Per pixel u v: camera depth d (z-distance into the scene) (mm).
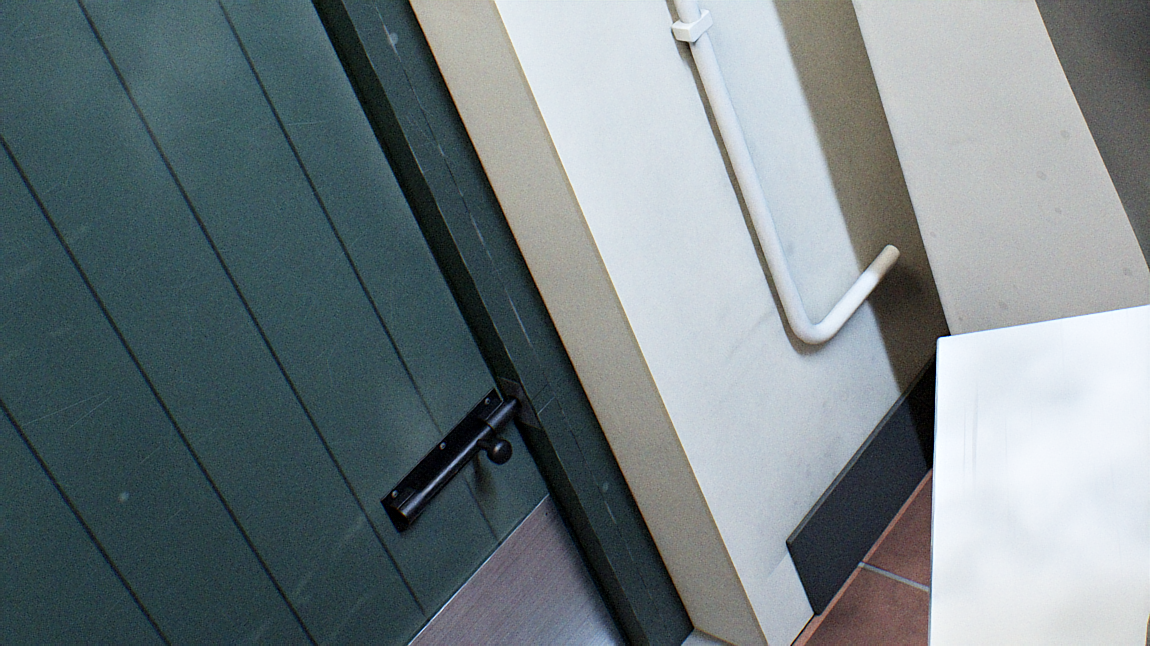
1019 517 731
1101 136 494
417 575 1581
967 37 1509
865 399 1861
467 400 1609
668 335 1592
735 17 1619
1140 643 658
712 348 1645
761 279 1694
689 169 1591
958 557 721
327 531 1492
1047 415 778
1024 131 1533
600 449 1705
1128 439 752
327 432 1482
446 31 1452
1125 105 473
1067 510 727
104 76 1280
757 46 1649
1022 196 1584
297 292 1442
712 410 1655
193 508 1379
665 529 1756
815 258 1760
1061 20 474
